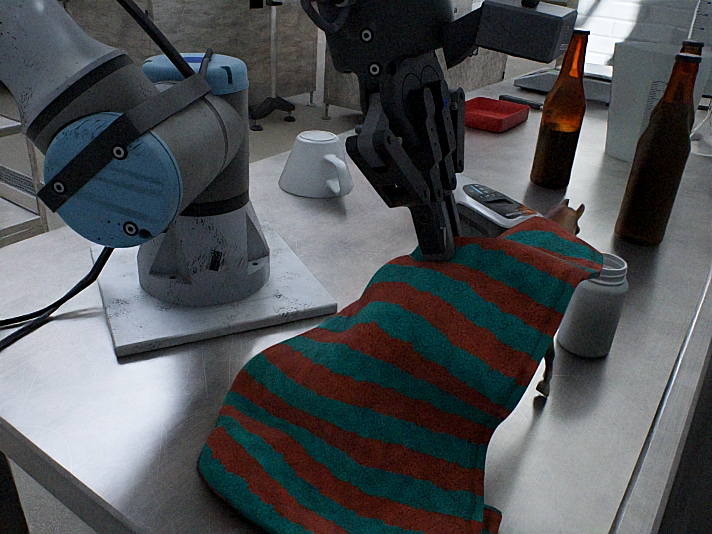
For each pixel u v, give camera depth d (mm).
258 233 594
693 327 410
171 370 497
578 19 2822
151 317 543
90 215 407
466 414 386
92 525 400
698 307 437
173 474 402
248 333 550
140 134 381
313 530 351
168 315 548
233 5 4050
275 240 696
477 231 707
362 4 324
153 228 406
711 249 773
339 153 855
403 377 378
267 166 950
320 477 389
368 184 905
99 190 398
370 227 770
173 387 479
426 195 359
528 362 358
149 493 387
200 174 445
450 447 393
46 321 547
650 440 311
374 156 334
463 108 418
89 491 386
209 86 475
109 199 400
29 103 392
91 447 418
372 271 667
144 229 416
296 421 411
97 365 497
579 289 527
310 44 4816
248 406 435
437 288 378
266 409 427
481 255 381
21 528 719
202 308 561
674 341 578
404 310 373
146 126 389
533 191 922
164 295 565
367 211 815
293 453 394
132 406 457
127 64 413
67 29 400
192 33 3848
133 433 432
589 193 930
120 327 527
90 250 651
